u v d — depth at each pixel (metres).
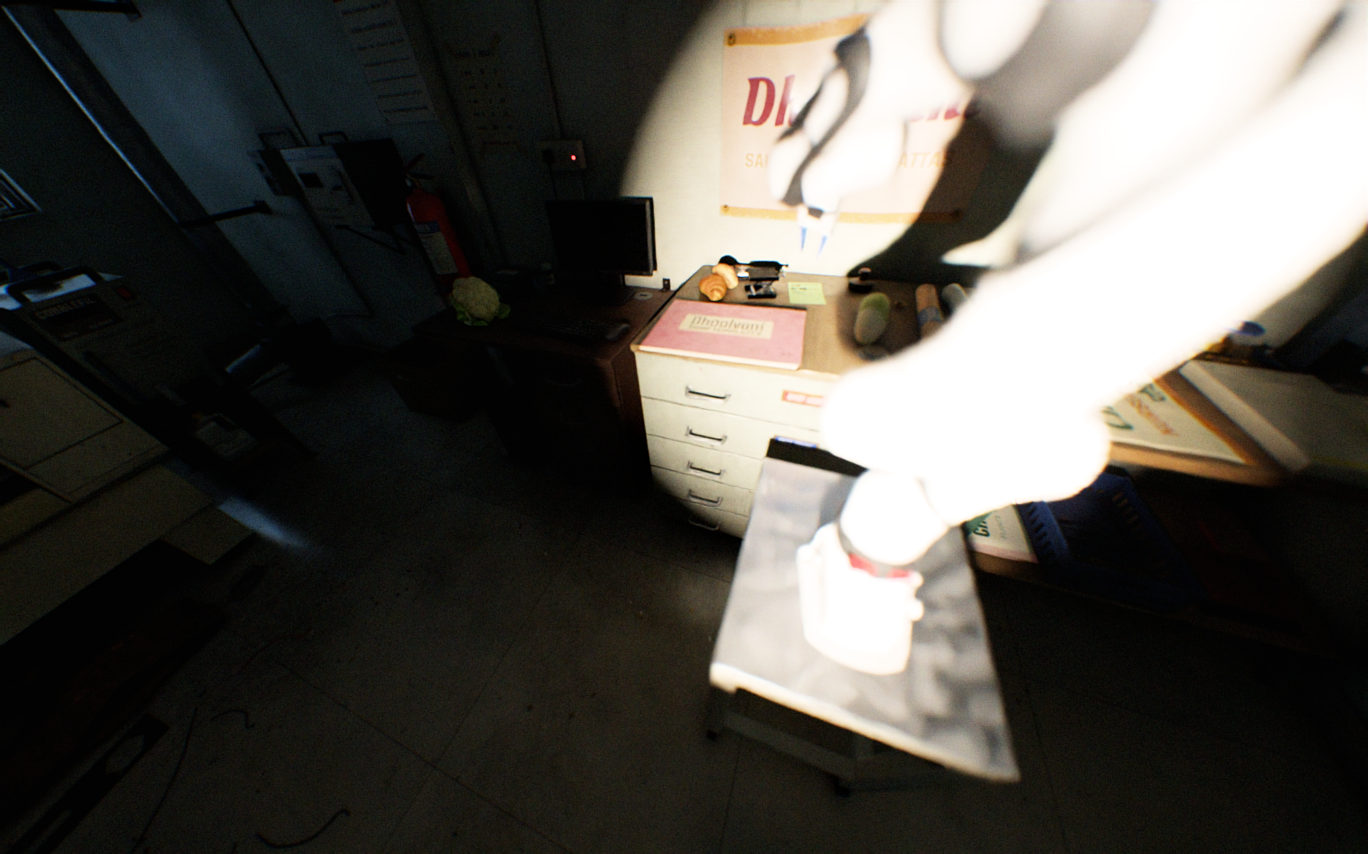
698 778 0.933
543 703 1.069
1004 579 1.281
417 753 0.989
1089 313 0.187
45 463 0.942
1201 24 0.127
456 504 1.639
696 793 0.912
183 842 0.858
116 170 2.186
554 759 0.972
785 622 0.555
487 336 1.227
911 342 0.870
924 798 0.883
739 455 1.061
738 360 0.829
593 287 1.522
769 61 0.931
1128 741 0.935
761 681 0.499
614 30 1.003
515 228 1.540
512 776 0.949
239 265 1.931
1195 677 1.028
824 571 0.555
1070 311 0.193
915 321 0.950
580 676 1.118
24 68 1.817
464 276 1.572
